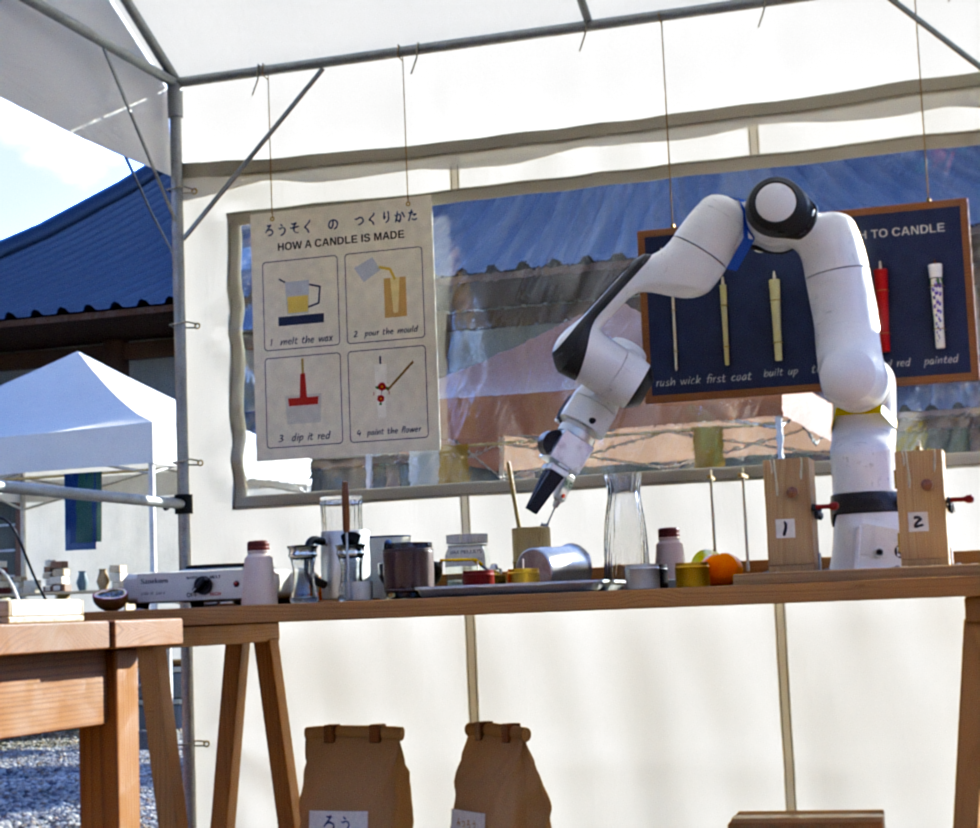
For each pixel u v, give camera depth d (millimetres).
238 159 3839
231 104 3826
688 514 3437
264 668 3478
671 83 3551
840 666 3324
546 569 3091
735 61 3512
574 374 3135
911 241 3314
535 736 3497
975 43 3375
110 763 1558
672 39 3537
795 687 3342
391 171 3700
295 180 3758
